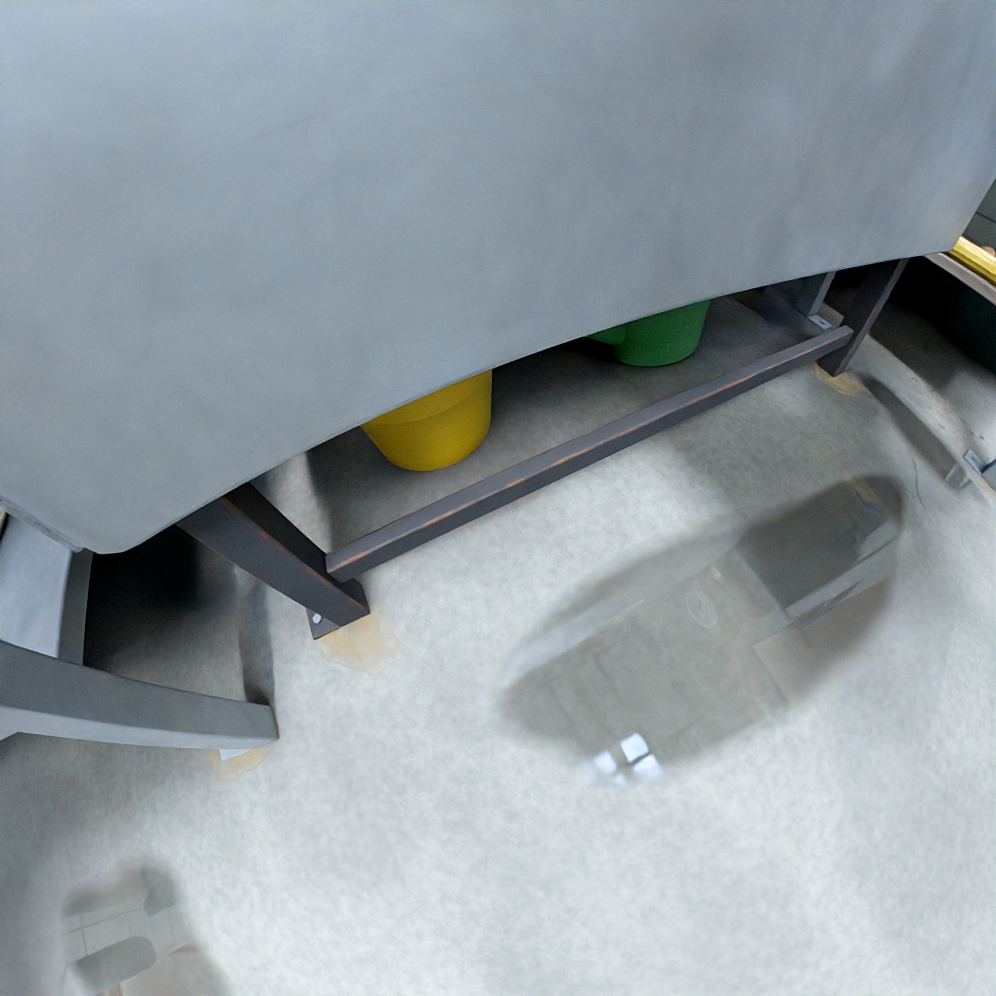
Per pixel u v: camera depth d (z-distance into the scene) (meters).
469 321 0.134
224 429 0.118
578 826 0.277
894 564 0.357
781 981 0.165
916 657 0.296
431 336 0.132
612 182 0.108
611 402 0.527
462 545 0.433
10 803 0.255
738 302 0.656
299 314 0.103
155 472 0.113
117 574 0.457
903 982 0.130
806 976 0.161
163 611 0.418
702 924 0.212
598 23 0.062
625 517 0.432
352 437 0.539
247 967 0.199
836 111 0.098
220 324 0.091
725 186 0.123
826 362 0.526
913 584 0.339
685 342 0.531
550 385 0.554
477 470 0.485
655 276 0.152
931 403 0.488
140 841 0.260
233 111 0.052
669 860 0.250
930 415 0.473
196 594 0.428
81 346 0.070
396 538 0.332
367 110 0.066
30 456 0.077
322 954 0.215
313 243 0.088
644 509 0.435
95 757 0.309
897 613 0.327
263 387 0.115
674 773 0.291
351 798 0.301
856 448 0.451
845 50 0.073
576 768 0.305
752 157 0.113
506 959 0.215
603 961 0.206
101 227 0.054
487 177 0.094
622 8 0.059
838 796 0.247
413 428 0.401
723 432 0.484
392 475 0.495
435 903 0.247
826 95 0.091
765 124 0.100
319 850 0.273
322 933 0.227
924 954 0.137
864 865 0.204
